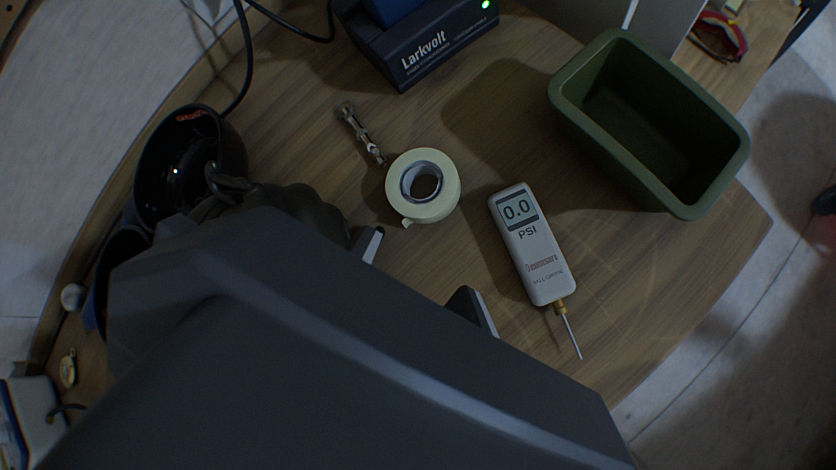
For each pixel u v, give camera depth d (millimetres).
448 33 237
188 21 274
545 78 245
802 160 855
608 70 210
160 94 311
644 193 189
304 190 199
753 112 934
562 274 205
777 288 845
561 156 234
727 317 889
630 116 221
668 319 200
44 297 343
